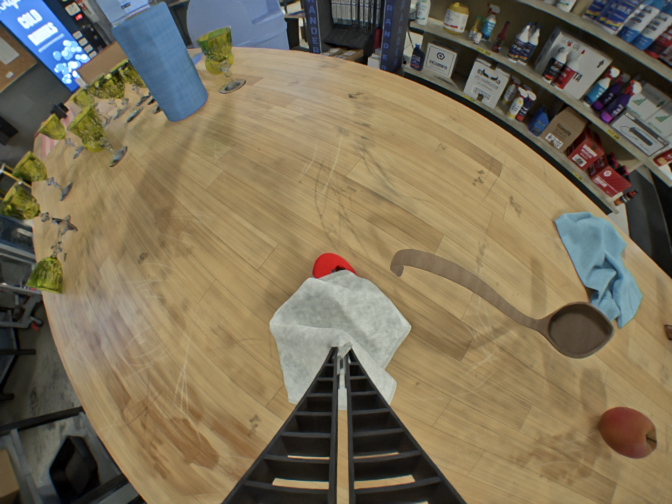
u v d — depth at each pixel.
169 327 0.247
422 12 0.962
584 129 0.855
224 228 0.291
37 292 0.928
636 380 0.152
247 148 0.340
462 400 0.200
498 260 0.255
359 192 0.298
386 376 0.185
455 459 0.171
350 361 0.145
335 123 0.348
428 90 0.387
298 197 0.300
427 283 0.253
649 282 0.204
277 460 0.061
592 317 0.158
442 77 1.426
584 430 0.147
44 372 0.864
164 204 0.316
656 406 0.127
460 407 0.197
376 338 0.230
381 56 1.476
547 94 1.051
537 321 0.215
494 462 0.159
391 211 0.287
